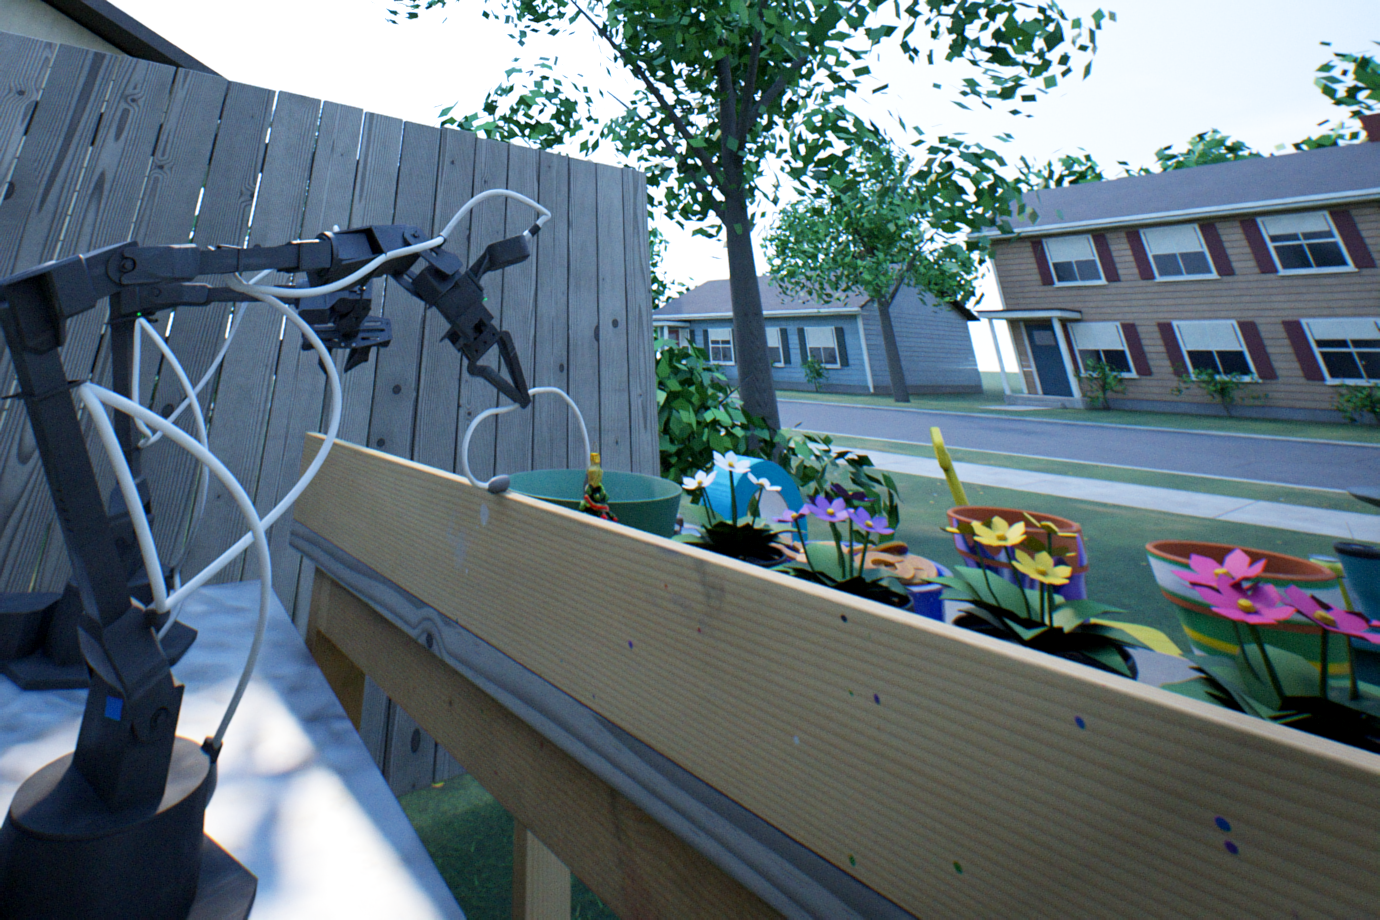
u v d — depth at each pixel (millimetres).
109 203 1738
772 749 400
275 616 986
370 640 850
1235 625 365
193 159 1890
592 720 508
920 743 344
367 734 1675
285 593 1675
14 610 836
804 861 371
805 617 405
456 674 700
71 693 754
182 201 1838
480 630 637
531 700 562
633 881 484
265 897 481
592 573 546
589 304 2513
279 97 2093
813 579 510
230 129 1975
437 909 475
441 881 500
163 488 1606
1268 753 257
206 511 1639
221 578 1613
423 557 745
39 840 415
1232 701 337
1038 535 595
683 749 444
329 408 1876
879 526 507
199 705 736
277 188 1996
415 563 755
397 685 778
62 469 481
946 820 327
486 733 642
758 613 428
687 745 443
